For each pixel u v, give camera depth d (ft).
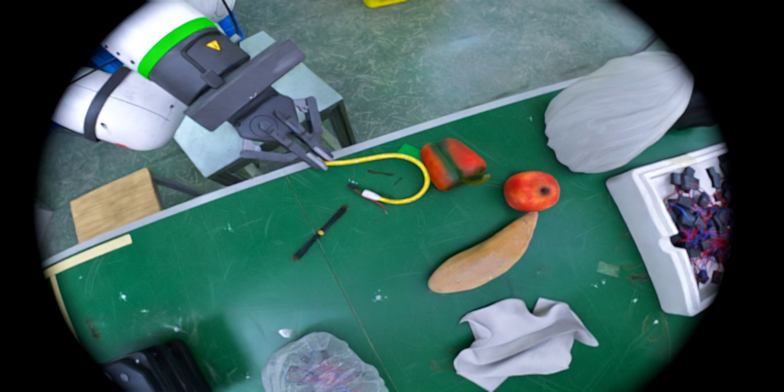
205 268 1.398
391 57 4.535
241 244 1.424
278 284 1.377
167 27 0.776
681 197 1.248
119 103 1.218
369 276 1.380
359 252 1.407
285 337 1.319
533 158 1.506
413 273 1.380
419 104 4.321
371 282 1.373
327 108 2.106
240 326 1.332
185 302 1.359
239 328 1.329
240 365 1.288
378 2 4.705
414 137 1.543
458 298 1.350
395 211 1.451
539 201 1.228
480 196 1.463
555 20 4.732
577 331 1.275
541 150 1.516
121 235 1.443
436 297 1.353
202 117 0.779
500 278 1.368
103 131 1.256
